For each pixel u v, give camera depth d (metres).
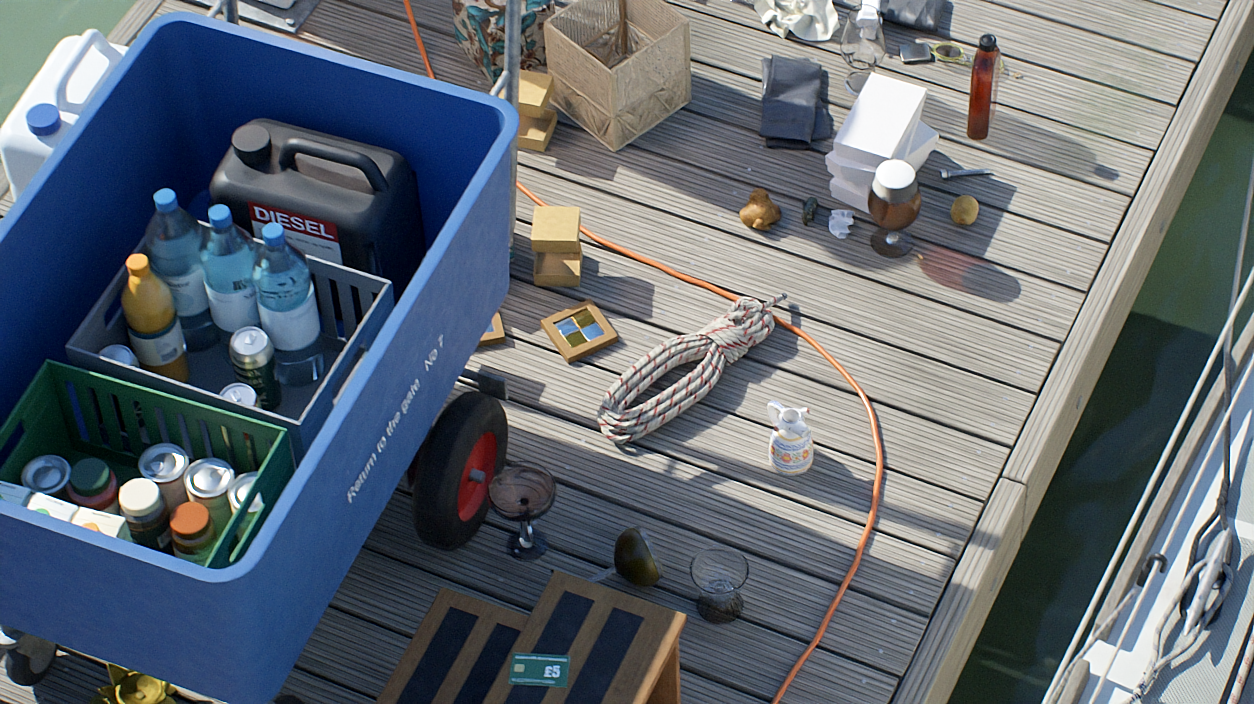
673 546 4.640
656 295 4.993
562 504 4.701
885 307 4.963
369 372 4.004
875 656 4.491
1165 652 3.921
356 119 4.487
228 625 3.892
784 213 5.114
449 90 4.366
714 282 5.011
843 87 5.318
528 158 5.218
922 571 4.596
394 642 4.531
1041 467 4.778
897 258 5.037
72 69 4.967
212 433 4.194
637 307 4.976
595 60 5.085
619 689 4.087
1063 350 4.890
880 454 4.740
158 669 4.088
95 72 5.032
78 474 4.152
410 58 5.397
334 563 4.157
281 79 4.491
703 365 4.821
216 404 4.175
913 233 5.074
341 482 4.072
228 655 3.961
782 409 4.677
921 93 5.083
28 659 4.422
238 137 4.416
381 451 4.206
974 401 4.821
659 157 5.212
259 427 4.134
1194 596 3.976
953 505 4.680
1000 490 4.697
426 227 4.602
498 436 4.621
